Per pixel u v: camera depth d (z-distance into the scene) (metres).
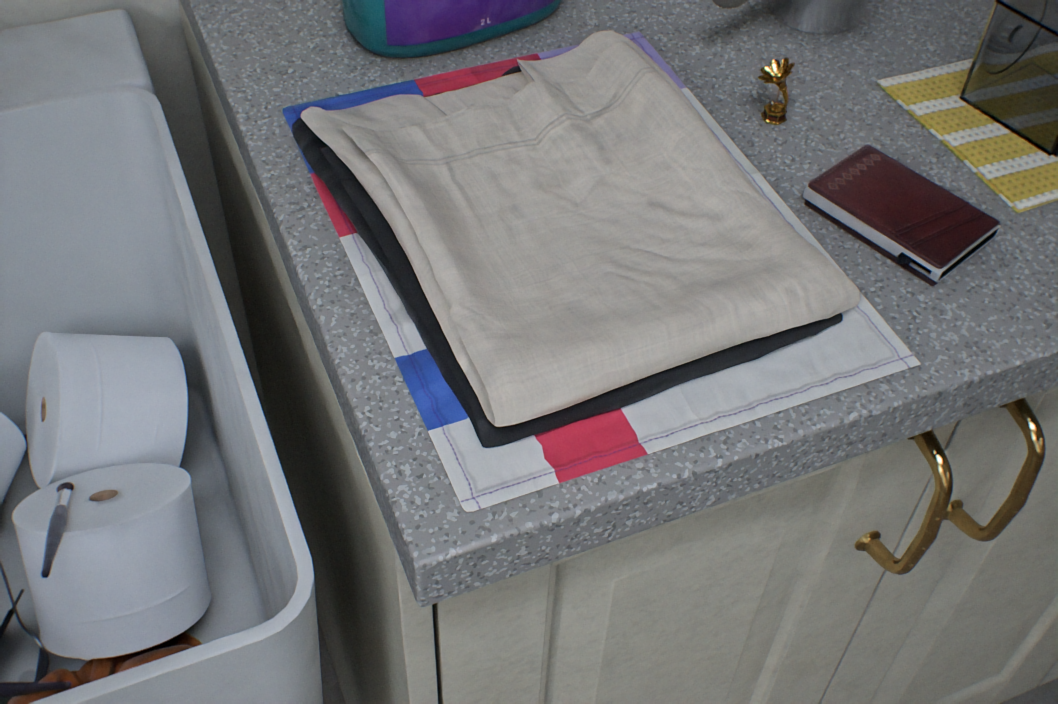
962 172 0.727
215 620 0.897
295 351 0.789
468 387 0.571
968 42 0.830
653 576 0.717
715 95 0.776
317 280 0.643
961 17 0.853
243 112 0.747
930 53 0.819
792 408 0.590
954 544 0.884
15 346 0.957
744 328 0.588
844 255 0.670
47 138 0.848
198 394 1.047
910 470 0.756
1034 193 0.709
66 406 0.861
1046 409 0.789
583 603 0.714
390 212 0.637
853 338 0.624
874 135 0.751
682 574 0.732
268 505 0.655
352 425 0.599
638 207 0.665
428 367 0.600
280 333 0.865
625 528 0.572
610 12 0.843
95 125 0.856
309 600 0.567
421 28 0.774
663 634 0.787
